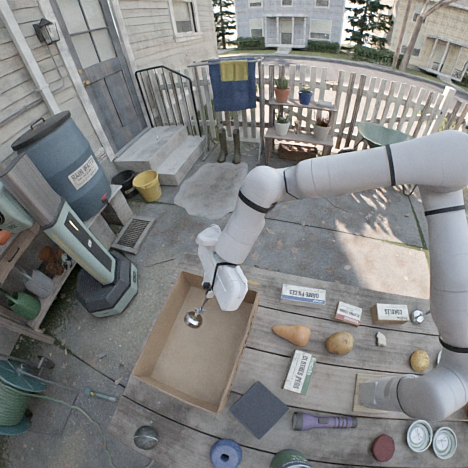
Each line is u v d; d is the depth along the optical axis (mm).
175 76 3051
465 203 1927
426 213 277
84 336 1442
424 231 1743
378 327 608
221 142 2564
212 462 384
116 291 1428
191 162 2614
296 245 1800
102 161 2204
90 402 1131
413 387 281
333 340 556
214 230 479
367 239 1762
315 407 494
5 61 865
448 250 236
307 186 328
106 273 1349
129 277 1543
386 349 557
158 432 480
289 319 668
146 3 1834
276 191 353
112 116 2194
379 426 423
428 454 334
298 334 576
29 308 1176
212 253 501
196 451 446
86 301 1357
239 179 2407
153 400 541
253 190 361
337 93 2001
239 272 431
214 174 2512
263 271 785
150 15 1991
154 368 599
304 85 1874
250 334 652
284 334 607
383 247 1692
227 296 431
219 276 470
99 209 1692
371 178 269
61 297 1669
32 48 998
